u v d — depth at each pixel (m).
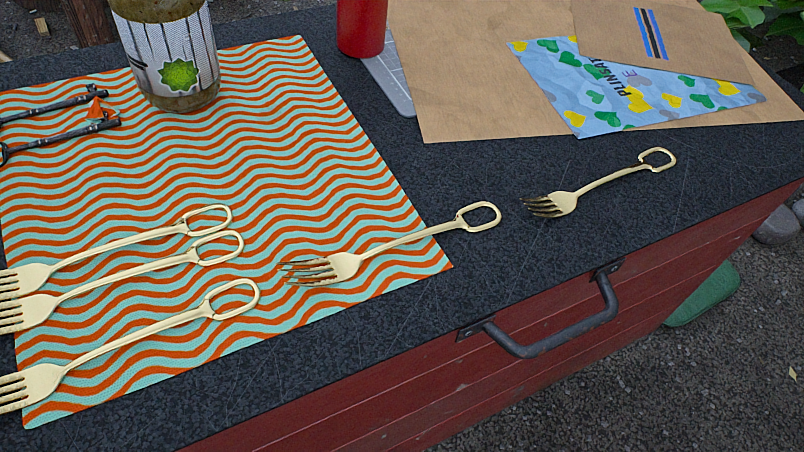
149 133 0.497
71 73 0.538
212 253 0.424
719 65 0.661
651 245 0.490
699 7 0.755
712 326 1.076
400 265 0.434
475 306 0.419
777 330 1.086
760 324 1.091
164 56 0.454
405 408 0.590
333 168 0.493
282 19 0.633
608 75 0.625
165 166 0.474
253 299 0.399
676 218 0.499
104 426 0.338
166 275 0.407
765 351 1.052
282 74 0.569
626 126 0.570
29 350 0.361
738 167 0.552
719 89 0.631
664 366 1.010
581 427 0.923
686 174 0.537
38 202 0.437
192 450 0.352
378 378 0.476
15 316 0.375
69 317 0.379
